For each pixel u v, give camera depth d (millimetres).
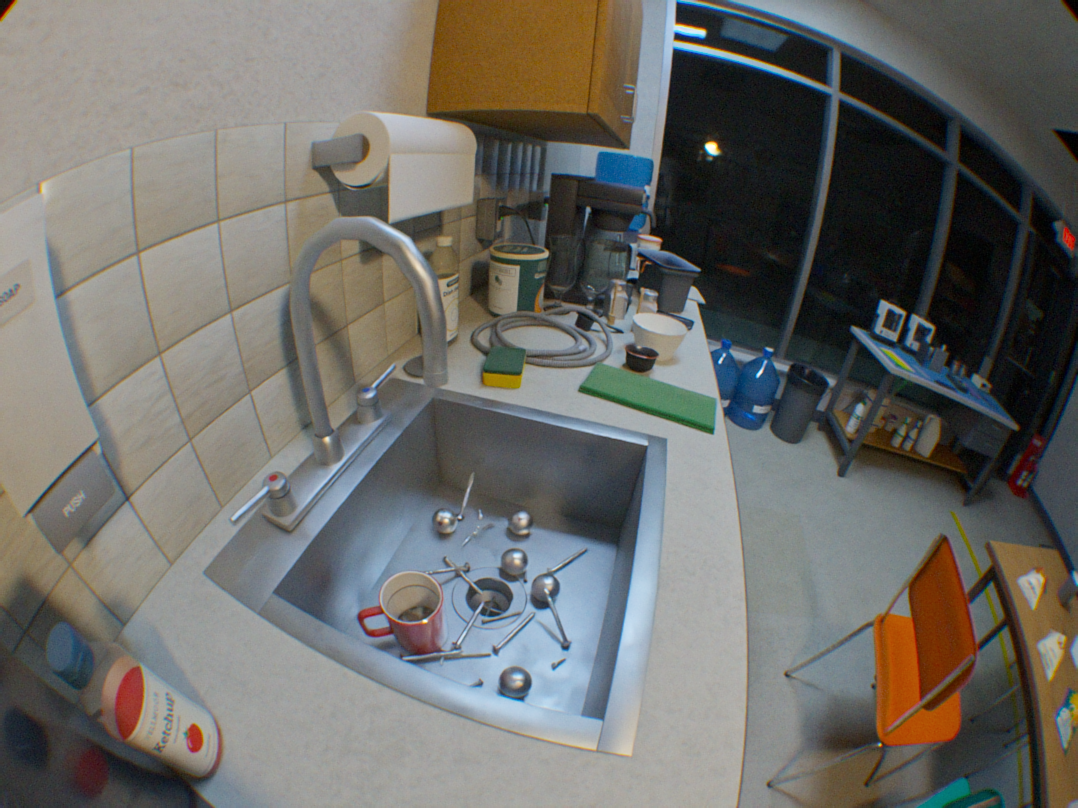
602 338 917
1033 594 395
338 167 429
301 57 308
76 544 185
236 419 422
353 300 614
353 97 437
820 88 1409
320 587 426
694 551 445
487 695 293
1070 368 1244
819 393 2014
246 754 193
